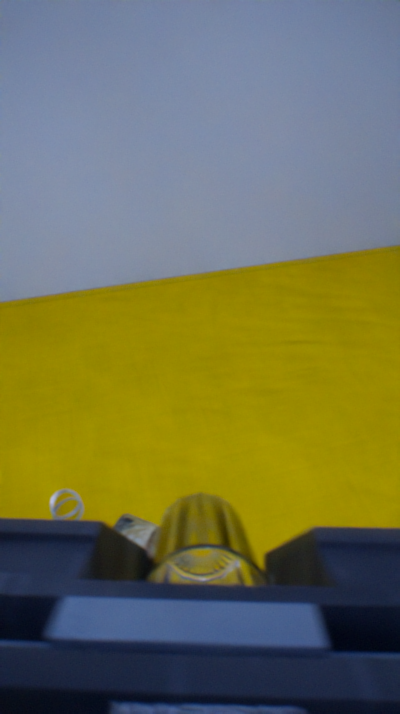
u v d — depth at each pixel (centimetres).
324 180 50.3
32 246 46.3
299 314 48.8
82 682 5.8
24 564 8.6
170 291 51.4
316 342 45.6
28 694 5.7
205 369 42.6
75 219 45.6
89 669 6.0
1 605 7.4
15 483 33.7
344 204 53.1
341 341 45.7
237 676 5.9
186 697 5.7
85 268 49.6
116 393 40.3
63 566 8.5
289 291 51.8
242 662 6.1
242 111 42.9
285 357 43.9
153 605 7.1
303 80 42.5
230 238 52.0
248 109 42.9
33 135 39.5
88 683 5.8
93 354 43.8
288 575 12.3
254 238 52.9
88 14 34.9
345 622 7.2
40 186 42.5
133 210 46.6
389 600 7.3
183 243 50.8
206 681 5.8
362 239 57.4
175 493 33.4
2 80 36.2
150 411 38.9
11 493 33.1
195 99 41.1
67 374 41.9
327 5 38.8
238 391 40.7
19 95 37.2
